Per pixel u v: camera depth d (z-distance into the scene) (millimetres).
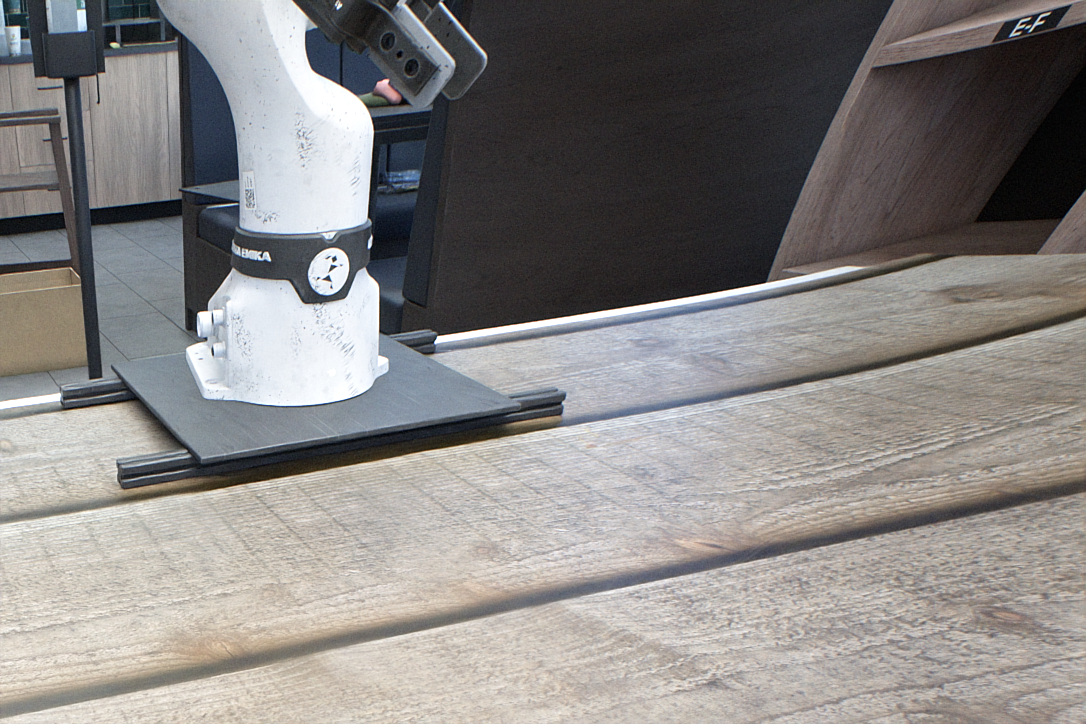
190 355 1037
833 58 2216
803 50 2188
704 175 2265
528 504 775
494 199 2165
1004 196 2292
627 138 2173
